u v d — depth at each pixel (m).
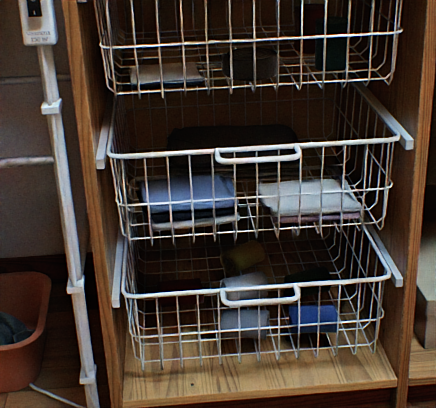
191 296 1.474
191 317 1.531
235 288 1.241
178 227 1.247
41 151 1.694
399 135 1.165
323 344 1.433
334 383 1.329
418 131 1.139
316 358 1.395
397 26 1.122
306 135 1.700
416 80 1.125
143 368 1.325
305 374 1.354
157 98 1.637
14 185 1.723
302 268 1.692
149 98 1.597
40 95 1.640
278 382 1.337
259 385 1.331
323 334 1.462
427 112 1.127
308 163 1.730
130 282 1.385
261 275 1.495
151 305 1.577
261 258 1.621
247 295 1.480
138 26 1.569
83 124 1.093
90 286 1.809
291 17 1.587
